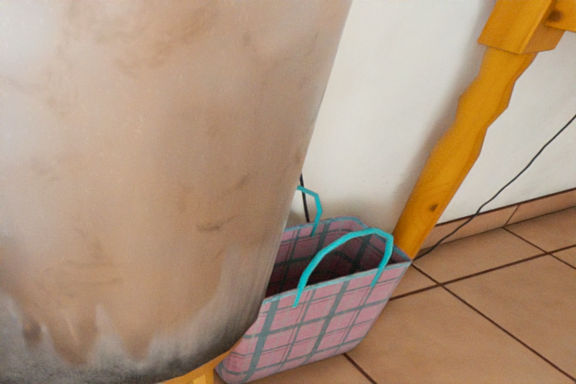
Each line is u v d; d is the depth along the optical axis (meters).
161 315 0.321
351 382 0.929
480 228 1.284
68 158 0.221
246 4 0.194
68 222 0.249
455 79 0.863
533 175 1.209
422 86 0.844
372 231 0.687
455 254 1.236
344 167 0.918
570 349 0.999
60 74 0.193
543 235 1.304
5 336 0.327
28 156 0.220
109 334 0.322
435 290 1.131
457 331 1.033
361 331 0.923
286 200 0.328
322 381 0.930
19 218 0.246
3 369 0.362
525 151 1.117
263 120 0.244
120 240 0.262
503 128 1.021
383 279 0.804
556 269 1.196
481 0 0.759
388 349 0.993
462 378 0.940
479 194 1.176
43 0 0.173
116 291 0.292
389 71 0.792
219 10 0.190
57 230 0.252
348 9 0.256
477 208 1.221
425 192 0.856
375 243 0.876
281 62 0.225
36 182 0.230
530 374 0.949
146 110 0.210
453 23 0.771
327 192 0.952
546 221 1.356
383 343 1.005
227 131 0.235
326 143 0.855
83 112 0.205
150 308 0.312
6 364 0.355
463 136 0.774
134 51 0.191
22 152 0.218
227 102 0.223
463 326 1.045
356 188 0.978
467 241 1.279
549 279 1.167
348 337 0.921
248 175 0.267
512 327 1.044
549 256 1.235
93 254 0.267
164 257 0.281
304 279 0.716
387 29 0.731
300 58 0.233
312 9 0.217
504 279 1.165
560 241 1.285
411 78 0.821
